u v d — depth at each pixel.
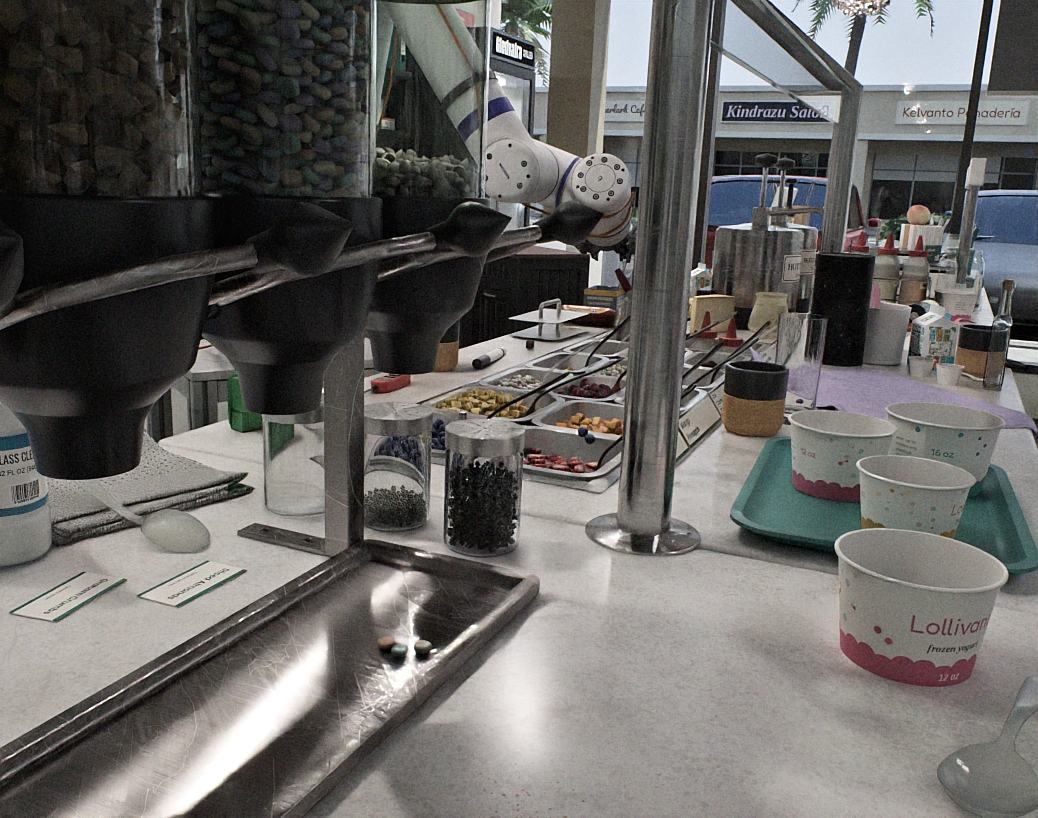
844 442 0.933
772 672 0.616
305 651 0.613
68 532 0.780
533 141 1.666
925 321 1.713
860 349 1.692
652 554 0.801
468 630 0.627
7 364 0.358
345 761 0.485
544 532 0.848
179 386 1.580
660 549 0.808
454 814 0.466
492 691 0.580
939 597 0.584
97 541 0.789
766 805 0.482
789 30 1.164
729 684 0.599
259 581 0.724
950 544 0.664
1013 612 0.720
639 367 0.799
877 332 1.737
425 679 0.564
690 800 0.484
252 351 0.491
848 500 0.953
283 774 0.487
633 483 0.821
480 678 0.595
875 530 0.678
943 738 0.548
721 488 0.993
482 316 4.224
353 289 0.494
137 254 0.358
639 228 0.782
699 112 0.752
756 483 0.958
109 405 0.383
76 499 0.841
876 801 0.489
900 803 0.488
